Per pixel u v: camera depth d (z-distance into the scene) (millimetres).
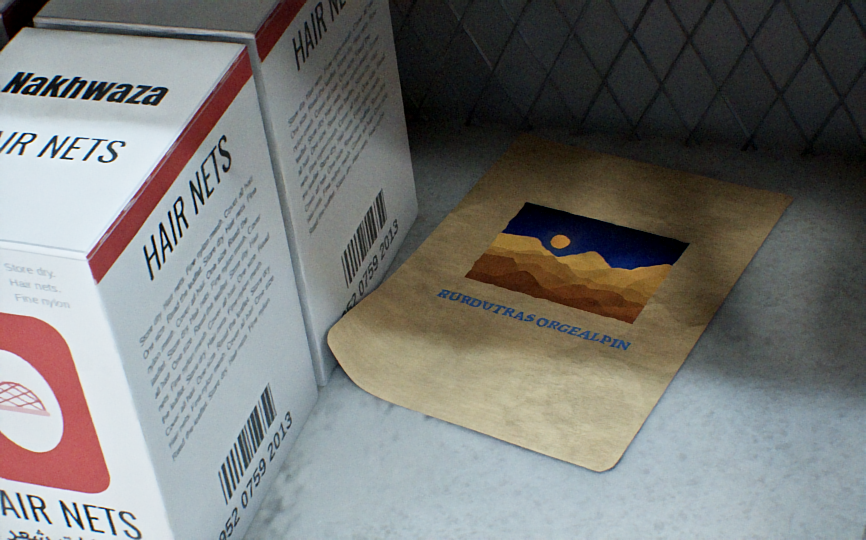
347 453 896
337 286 940
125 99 771
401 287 992
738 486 846
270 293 856
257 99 814
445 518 852
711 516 833
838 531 816
